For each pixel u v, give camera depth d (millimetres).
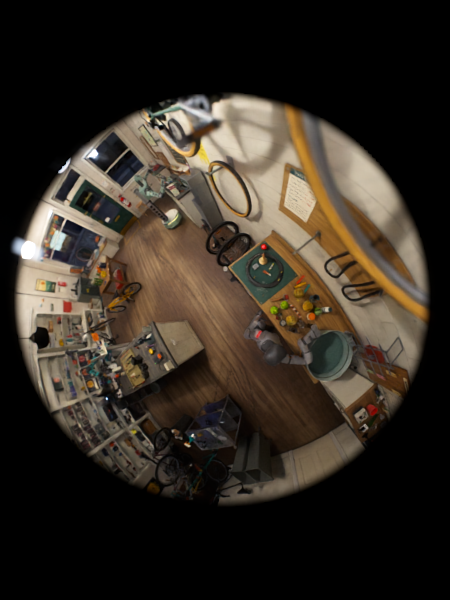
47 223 1162
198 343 2021
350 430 898
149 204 1831
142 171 2072
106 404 1829
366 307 530
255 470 882
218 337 2042
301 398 1509
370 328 552
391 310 338
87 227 2213
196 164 1048
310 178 170
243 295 2001
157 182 2628
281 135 263
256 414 1678
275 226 982
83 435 836
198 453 1826
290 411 1519
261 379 1758
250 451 1141
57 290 2086
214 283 2166
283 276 1033
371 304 478
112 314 3058
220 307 2088
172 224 2441
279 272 1040
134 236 3147
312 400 1442
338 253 539
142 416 2191
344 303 750
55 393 887
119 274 2710
